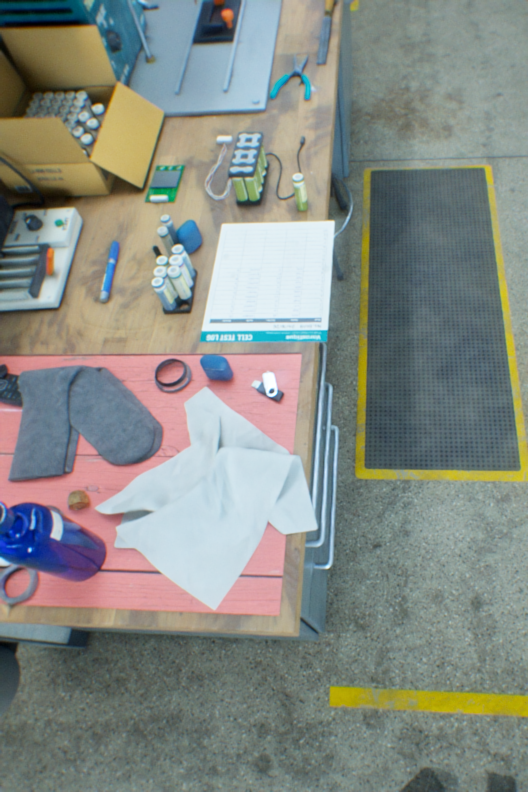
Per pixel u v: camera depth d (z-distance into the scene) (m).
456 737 1.392
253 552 0.733
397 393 1.843
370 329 1.969
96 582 0.732
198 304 0.937
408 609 1.541
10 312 0.961
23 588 0.735
